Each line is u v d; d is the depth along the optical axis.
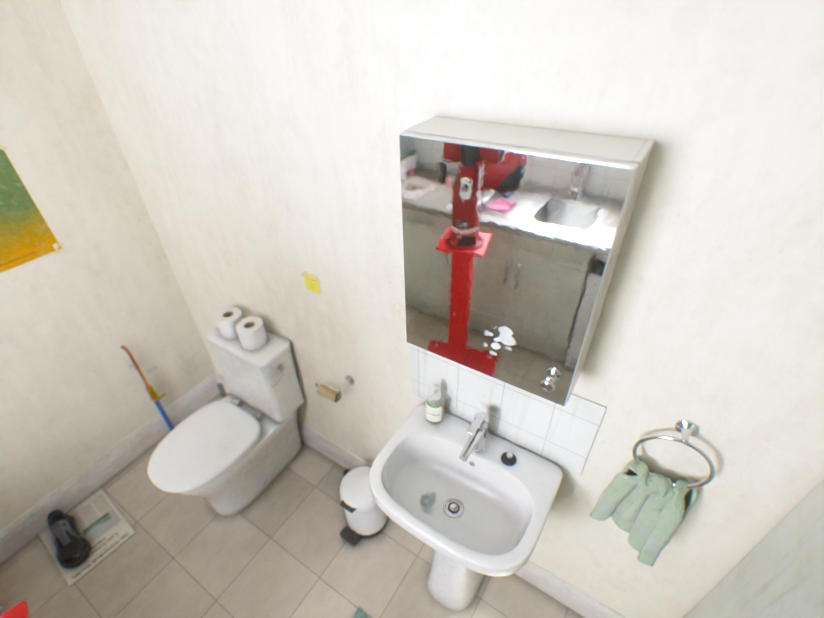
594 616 1.647
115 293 2.017
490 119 0.891
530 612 1.711
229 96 1.298
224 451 1.836
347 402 1.904
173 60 1.356
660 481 1.069
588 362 1.071
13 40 1.468
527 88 0.821
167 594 1.821
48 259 1.753
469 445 1.269
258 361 1.784
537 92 0.815
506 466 1.321
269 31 1.089
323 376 1.902
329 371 1.847
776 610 0.866
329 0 0.954
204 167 1.570
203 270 2.022
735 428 0.945
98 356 2.044
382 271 1.323
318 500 2.126
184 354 2.442
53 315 1.832
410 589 1.795
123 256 1.995
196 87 1.361
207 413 2.007
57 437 2.004
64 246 1.785
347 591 1.800
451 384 1.413
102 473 2.233
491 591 1.776
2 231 1.601
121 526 2.061
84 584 1.867
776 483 0.958
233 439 1.883
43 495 2.035
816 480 0.904
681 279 0.845
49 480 2.036
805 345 0.785
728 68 0.649
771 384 0.854
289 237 1.502
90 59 1.620
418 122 0.988
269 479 2.182
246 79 1.221
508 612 1.714
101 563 1.934
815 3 0.569
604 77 0.743
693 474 1.071
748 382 0.877
